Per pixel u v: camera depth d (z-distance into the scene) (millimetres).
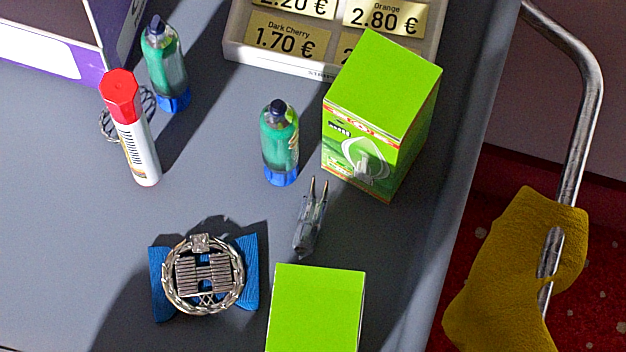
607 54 1303
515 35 1321
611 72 1337
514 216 998
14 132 842
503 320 971
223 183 836
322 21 853
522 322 964
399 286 823
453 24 856
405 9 853
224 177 836
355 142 764
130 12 822
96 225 831
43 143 841
